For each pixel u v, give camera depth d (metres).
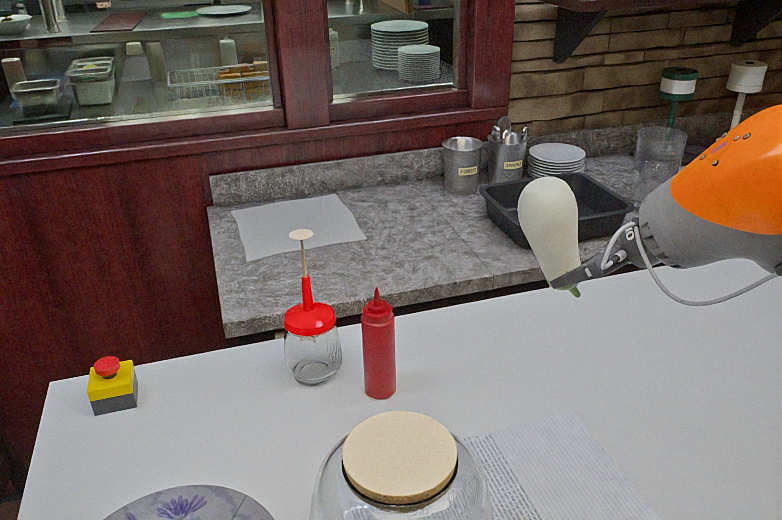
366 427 0.716
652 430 1.047
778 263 0.665
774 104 2.305
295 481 0.970
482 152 2.002
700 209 0.664
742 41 2.055
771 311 1.332
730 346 1.234
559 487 0.950
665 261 0.731
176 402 1.126
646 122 2.135
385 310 1.053
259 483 0.968
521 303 1.375
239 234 1.685
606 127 2.098
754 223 0.628
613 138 2.121
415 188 1.925
